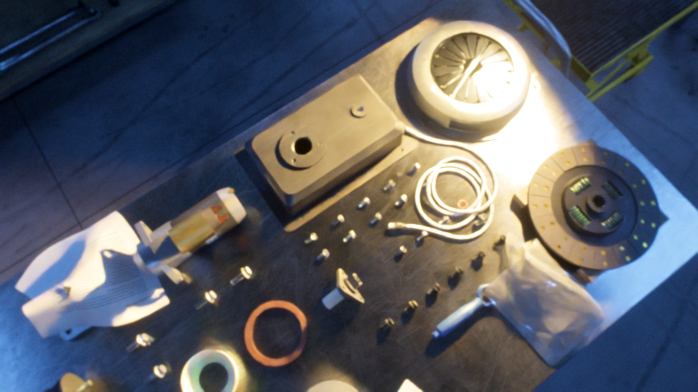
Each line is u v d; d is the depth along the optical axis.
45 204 1.833
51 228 1.802
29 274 0.881
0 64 1.697
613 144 0.941
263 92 1.969
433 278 0.865
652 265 0.864
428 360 0.821
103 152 1.898
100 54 2.046
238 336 0.840
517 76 0.946
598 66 1.246
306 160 0.863
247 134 0.964
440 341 0.830
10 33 1.775
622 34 1.276
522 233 0.888
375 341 0.833
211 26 2.079
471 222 0.897
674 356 1.613
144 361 0.829
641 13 1.296
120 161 1.884
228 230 0.868
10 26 1.786
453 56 0.966
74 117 1.951
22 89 1.999
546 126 0.957
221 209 0.839
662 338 1.633
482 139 0.946
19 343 0.842
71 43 1.754
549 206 0.874
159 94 1.977
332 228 0.898
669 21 1.288
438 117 0.945
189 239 0.784
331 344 0.833
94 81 2.004
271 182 0.866
